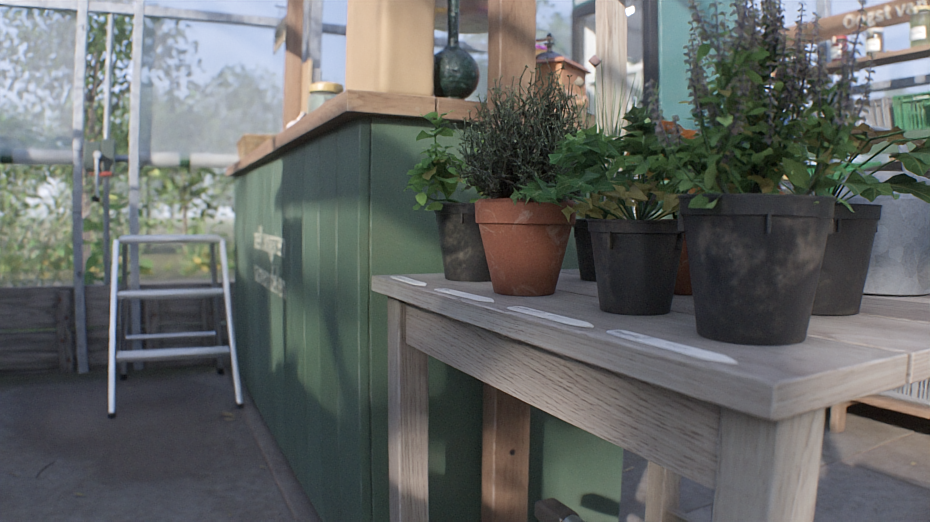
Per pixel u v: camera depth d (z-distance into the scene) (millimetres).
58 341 2594
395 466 893
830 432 2008
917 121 2089
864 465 1707
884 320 518
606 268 559
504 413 1080
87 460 1680
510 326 562
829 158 397
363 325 1038
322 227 1239
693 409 410
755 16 398
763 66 450
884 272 689
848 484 1583
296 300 1474
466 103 1067
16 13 5382
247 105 12736
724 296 422
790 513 349
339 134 1125
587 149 518
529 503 1197
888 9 2291
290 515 1441
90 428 1941
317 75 2661
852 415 2180
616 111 1046
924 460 1715
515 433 1092
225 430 2016
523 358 601
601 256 562
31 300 2555
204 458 1764
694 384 370
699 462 404
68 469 1606
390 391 903
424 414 893
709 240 424
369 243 1034
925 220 687
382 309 1046
